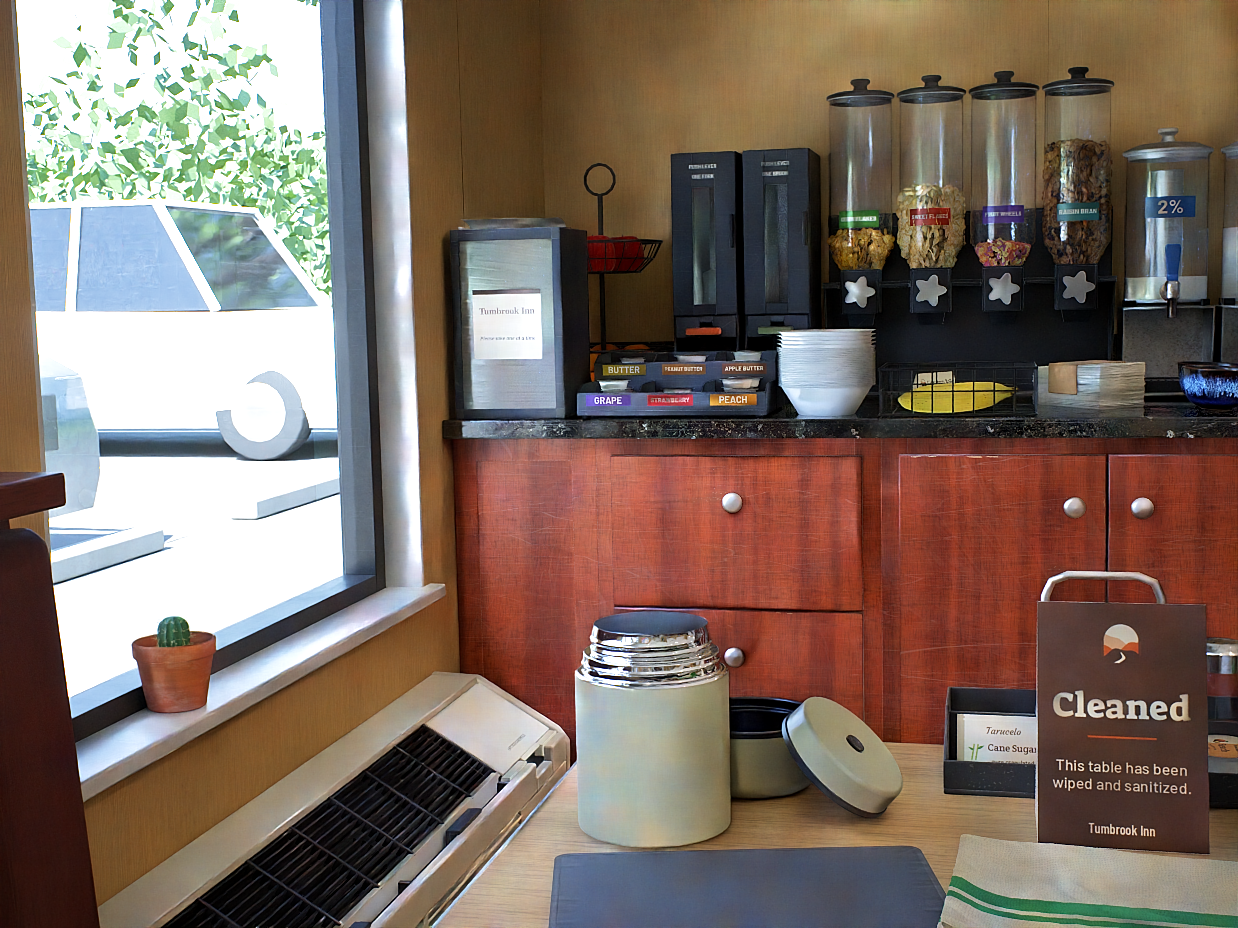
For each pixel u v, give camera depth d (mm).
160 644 1768
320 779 1978
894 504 2458
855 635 2475
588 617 2589
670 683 1001
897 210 2910
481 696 2447
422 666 2482
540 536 2595
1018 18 2914
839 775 1026
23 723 1308
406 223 2424
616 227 3122
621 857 981
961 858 927
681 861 972
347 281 2416
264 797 1912
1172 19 2856
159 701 1754
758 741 1085
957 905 859
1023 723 1128
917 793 1105
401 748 2178
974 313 2954
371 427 2435
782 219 2997
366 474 2442
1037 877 922
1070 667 1005
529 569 2605
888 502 2460
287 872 1915
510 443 2587
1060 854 943
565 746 2468
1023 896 893
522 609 2615
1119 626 1001
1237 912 866
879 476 2459
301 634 2154
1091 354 2915
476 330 2559
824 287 2892
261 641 2072
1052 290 2918
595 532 2571
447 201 2591
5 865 1275
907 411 2520
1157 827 984
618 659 1012
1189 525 2346
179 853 1726
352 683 2212
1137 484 2356
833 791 1029
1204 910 869
